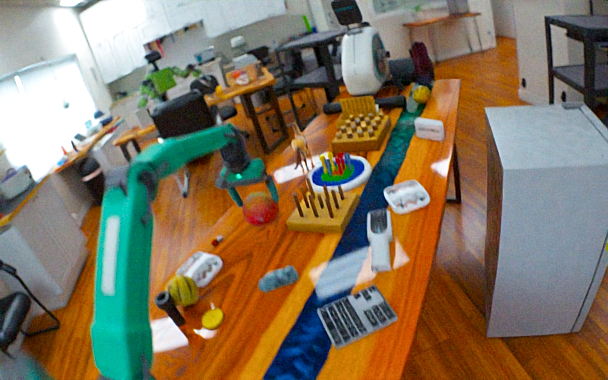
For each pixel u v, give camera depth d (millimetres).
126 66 5578
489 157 1246
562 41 2328
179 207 3238
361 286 812
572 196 834
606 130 867
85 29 5019
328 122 1820
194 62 6237
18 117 2946
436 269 1744
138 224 486
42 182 2409
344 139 1437
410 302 728
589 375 937
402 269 819
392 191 1066
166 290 857
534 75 2888
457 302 1522
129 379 405
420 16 4652
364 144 1390
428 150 1278
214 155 4198
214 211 2967
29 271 2095
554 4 2210
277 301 844
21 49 3017
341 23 1691
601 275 930
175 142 598
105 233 484
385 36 4944
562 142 893
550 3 2249
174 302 846
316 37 3038
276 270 892
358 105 1674
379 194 1122
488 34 5264
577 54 2356
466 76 4276
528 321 1165
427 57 1828
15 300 1699
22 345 1966
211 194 3275
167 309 810
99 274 467
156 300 803
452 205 2146
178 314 836
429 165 1186
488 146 1250
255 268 977
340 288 826
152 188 528
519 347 1199
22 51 3039
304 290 853
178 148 604
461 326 1403
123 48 5406
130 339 423
